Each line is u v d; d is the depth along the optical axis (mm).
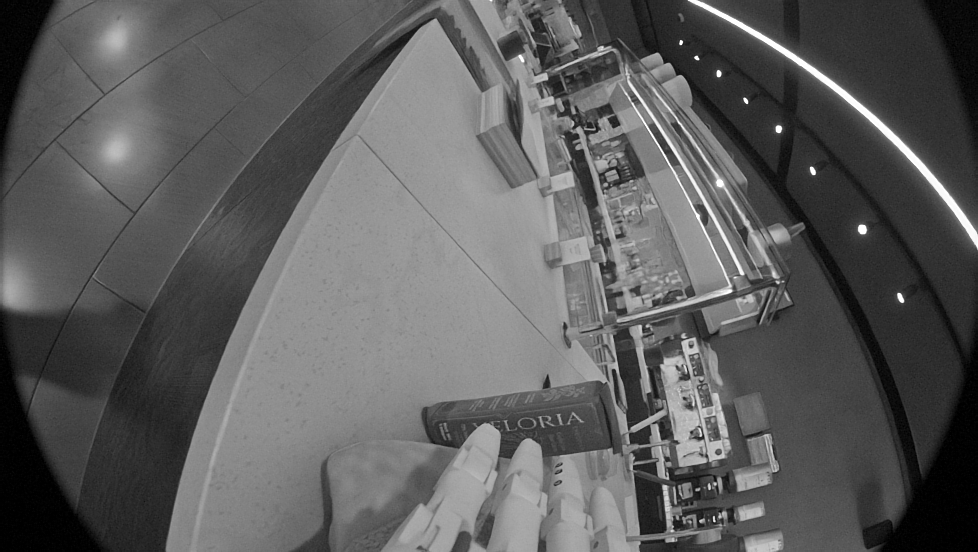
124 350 509
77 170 469
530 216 563
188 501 76
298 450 114
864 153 1395
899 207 1175
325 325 150
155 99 689
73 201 455
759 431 1850
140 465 130
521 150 450
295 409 121
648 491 1609
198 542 64
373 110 238
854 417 1543
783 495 1564
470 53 541
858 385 1643
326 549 103
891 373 1357
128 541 90
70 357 384
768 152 2791
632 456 694
